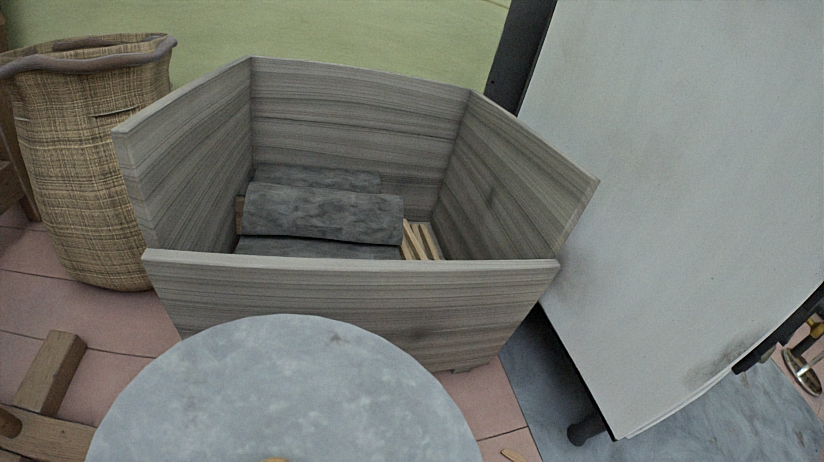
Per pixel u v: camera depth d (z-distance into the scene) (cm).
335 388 19.1
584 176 31.6
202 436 13.6
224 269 24.9
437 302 34.4
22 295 32.7
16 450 15.1
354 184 62.3
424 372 22.4
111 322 38.1
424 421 18.7
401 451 16.4
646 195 32.8
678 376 25.4
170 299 25.7
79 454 19.4
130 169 18.8
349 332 23.9
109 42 35.9
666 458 37.6
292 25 51.2
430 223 80.4
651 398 28.0
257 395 17.0
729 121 22.2
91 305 38.6
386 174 68.9
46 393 22.3
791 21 14.2
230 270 25.1
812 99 13.8
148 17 41.8
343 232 48.3
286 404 17.0
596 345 38.2
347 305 31.3
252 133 56.0
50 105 23.3
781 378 54.9
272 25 50.2
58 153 26.2
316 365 20.3
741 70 20.2
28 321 30.2
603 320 37.7
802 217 15.3
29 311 31.5
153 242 23.1
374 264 29.5
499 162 49.4
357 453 15.6
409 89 58.2
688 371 24.4
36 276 36.9
